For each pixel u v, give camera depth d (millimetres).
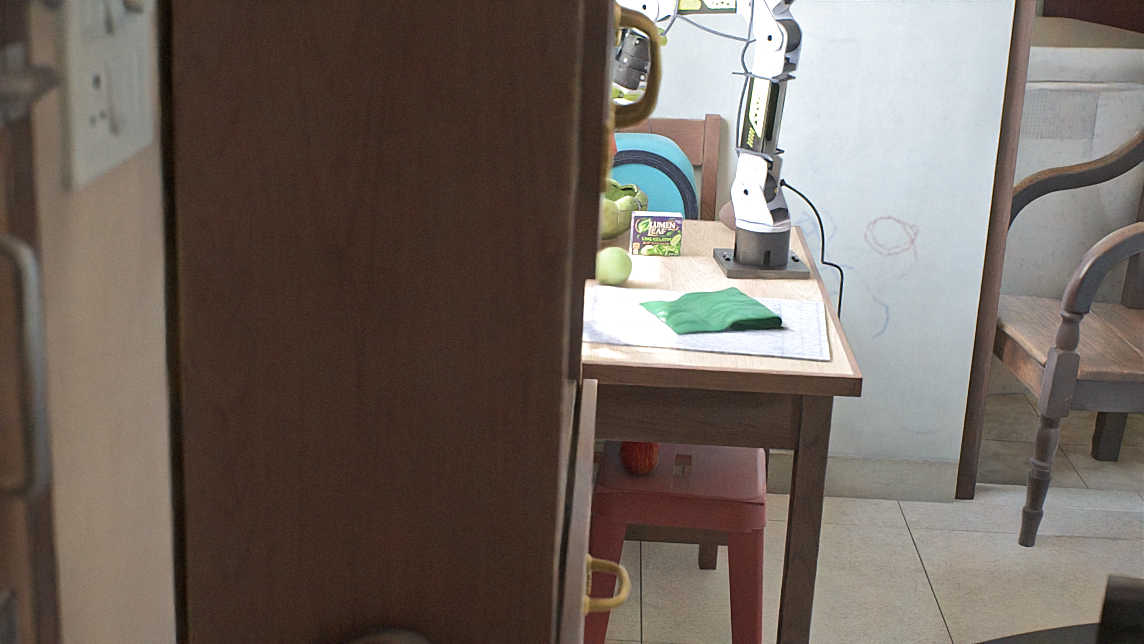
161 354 1170
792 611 2411
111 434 1059
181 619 1266
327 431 1192
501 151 1126
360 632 1239
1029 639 2017
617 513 2597
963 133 3519
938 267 3609
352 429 1191
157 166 1133
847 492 3762
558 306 1158
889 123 3518
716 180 3517
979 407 3719
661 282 2670
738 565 2600
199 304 1166
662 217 2813
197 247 1154
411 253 1150
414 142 1126
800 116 3520
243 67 1115
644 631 3094
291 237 1149
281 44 1109
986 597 3298
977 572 3410
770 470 3752
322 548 1220
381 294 1159
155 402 1160
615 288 2607
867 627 3150
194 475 1206
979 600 3283
